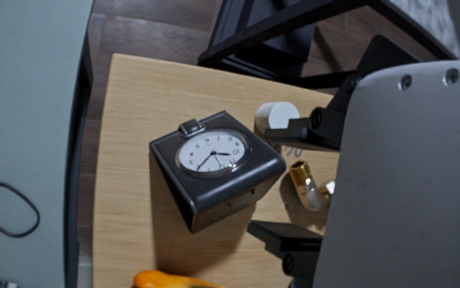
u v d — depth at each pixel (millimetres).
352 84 135
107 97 290
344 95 141
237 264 353
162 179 316
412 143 85
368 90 110
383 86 103
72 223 934
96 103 1111
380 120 101
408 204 82
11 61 347
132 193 306
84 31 380
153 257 318
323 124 143
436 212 72
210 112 328
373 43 130
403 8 447
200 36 1228
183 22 1198
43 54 363
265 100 348
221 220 342
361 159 106
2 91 346
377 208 93
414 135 85
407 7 450
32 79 361
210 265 342
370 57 131
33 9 350
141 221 311
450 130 73
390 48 120
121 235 305
